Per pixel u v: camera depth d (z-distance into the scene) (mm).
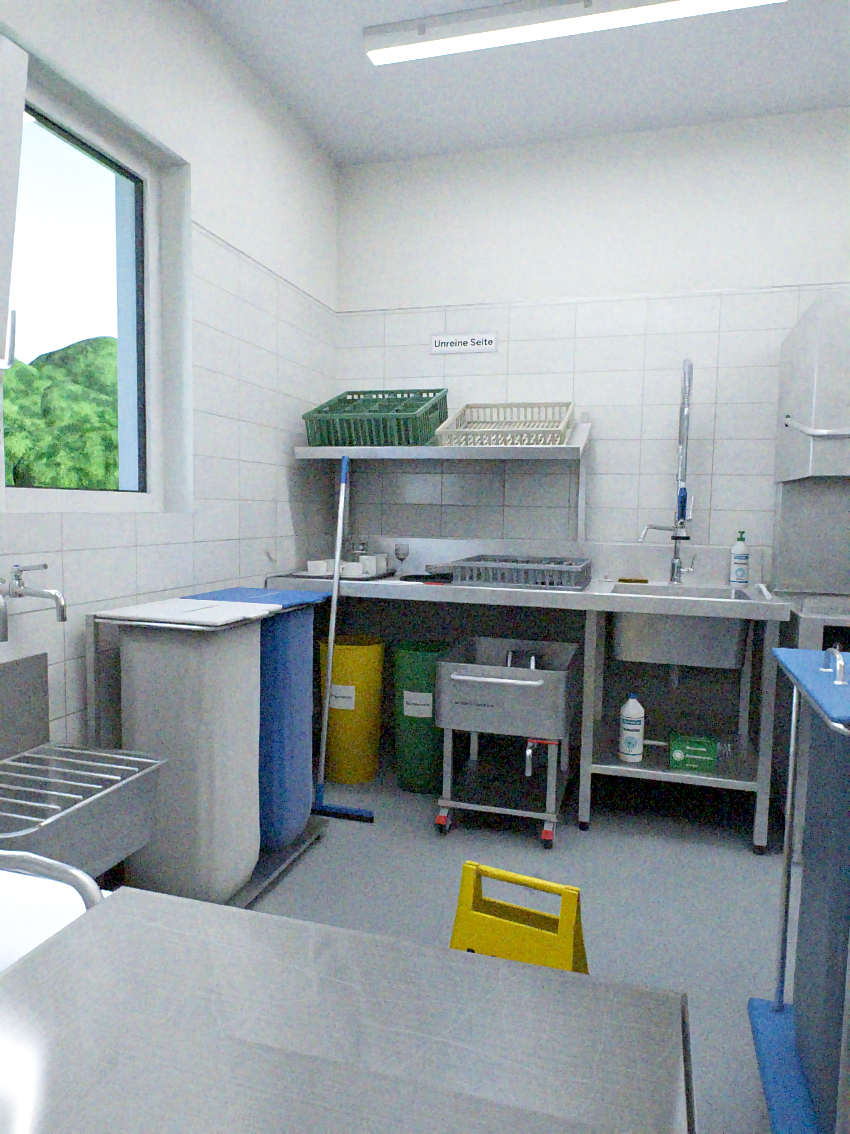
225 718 2044
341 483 2961
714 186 3119
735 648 2693
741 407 3152
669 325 3209
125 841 1740
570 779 3307
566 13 2350
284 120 3060
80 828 1584
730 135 3088
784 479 2870
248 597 2420
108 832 1676
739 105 2967
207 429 2626
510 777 2970
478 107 3020
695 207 3145
